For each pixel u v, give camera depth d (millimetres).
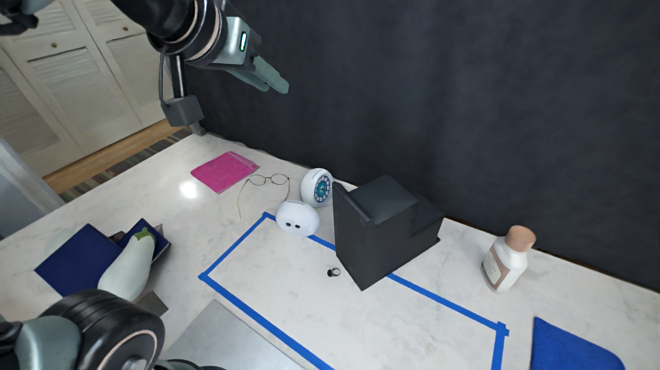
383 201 455
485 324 486
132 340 203
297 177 853
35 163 2174
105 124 2512
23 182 1065
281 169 892
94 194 855
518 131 485
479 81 476
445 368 439
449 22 448
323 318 514
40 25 1977
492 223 625
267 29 660
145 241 560
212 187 826
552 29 383
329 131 732
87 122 2394
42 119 2138
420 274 571
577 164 463
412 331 486
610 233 503
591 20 354
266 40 680
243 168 895
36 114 2096
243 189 825
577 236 539
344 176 811
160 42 238
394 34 503
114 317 202
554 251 585
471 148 558
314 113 731
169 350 476
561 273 550
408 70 530
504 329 477
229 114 969
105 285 470
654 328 460
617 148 422
